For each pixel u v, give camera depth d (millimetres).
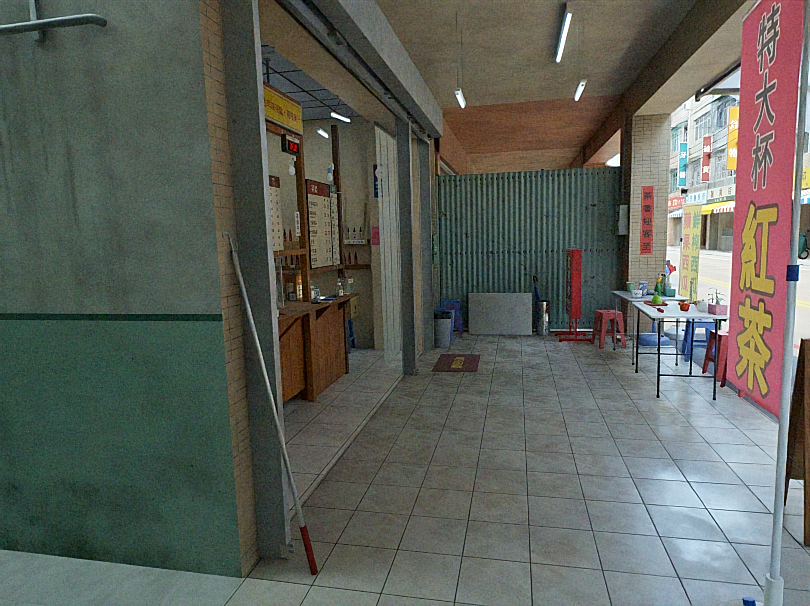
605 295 7243
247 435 2263
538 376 5194
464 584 2138
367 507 2769
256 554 2339
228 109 2111
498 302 7427
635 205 6548
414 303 5252
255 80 2072
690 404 4241
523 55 5303
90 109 2073
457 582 2154
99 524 2337
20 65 2113
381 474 3149
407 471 3179
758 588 2064
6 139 2173
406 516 2669
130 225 2105
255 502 2331
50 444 2335
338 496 2896
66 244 2179
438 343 6600
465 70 5734
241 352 2215
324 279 6747
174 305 2111
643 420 3915
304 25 2879
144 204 2079
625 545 2371
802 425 2520
